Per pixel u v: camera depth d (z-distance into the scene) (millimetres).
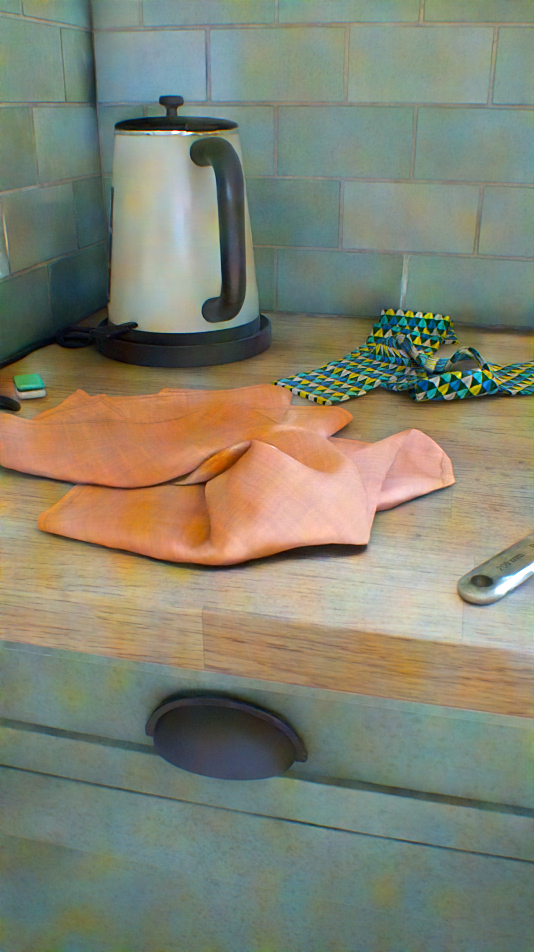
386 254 906
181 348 753
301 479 448
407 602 408
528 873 483
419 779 480
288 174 893
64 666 506
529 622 392
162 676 490
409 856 499
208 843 535
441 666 384
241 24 838
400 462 553
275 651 402
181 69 870
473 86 814
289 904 556
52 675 511
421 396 670
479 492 524
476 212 866
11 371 757
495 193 853
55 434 578
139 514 464
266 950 584
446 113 831
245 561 444
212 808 520
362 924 548
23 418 596
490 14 783
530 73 797
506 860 483
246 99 869
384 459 505
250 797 507
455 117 830
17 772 548
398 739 470
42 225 820
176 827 535
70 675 508
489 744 457
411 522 486
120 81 889
